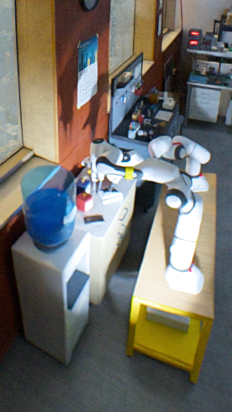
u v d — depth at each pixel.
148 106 3.397
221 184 3.231
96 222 1.822
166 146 2.020
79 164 2.375
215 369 1.516
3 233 1.539
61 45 1.933
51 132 2.005
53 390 1.439
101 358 1.592
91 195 1.944
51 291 1.413
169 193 1.393
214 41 4.943
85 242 1.543
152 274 1.587
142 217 2.823
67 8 1.954
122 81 2.838
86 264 1.643
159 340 1.578
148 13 4.160
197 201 1.398
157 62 4.588
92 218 1.854
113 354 1.612
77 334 1.627
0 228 1.476
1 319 1.561
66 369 1.536
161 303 1.405
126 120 3.091
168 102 3.359
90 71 2.369
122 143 2.779
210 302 1.390
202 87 4.344
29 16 1.897
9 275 1.612
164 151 2.021
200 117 4.391
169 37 5.644
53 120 1.976
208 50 4.466
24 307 1.573
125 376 1.501
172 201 1.375
